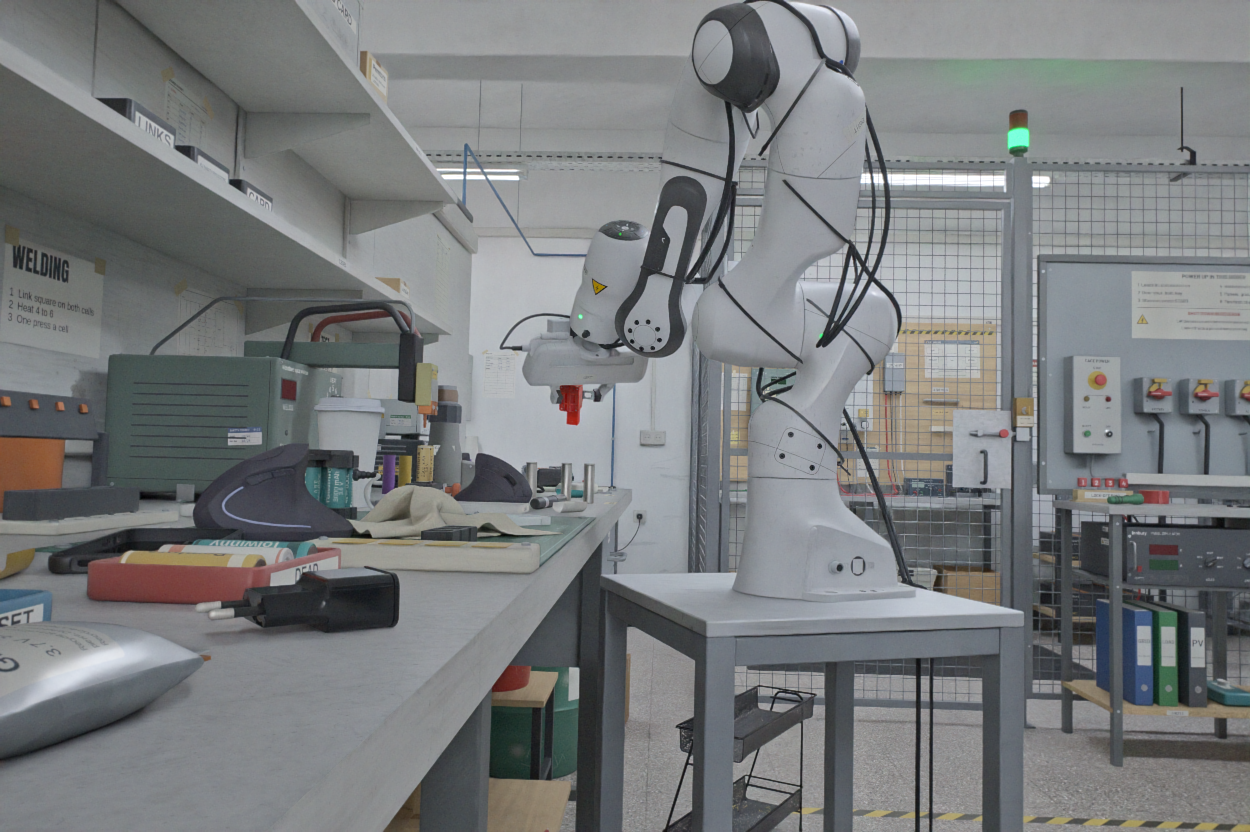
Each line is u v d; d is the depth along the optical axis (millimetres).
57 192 1155
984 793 1057
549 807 2126
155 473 1286
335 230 2354
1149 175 4649
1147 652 3202
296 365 1350
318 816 206
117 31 1409
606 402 6064
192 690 281
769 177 1105
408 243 3021
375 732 247
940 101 5563
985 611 1049
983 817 1057
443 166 4728
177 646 261
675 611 1021
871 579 1149
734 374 5968
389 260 2818
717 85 1070
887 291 1166
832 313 1135
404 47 3676
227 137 1767
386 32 3682
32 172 1073
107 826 179
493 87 5521
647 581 1237
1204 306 3645
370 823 244
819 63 1083
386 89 2043
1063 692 3538
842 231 1100
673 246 1239
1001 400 3701
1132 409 3634
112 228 1338
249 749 227
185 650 262
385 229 2771
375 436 1272
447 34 3672
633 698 3877
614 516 1496
